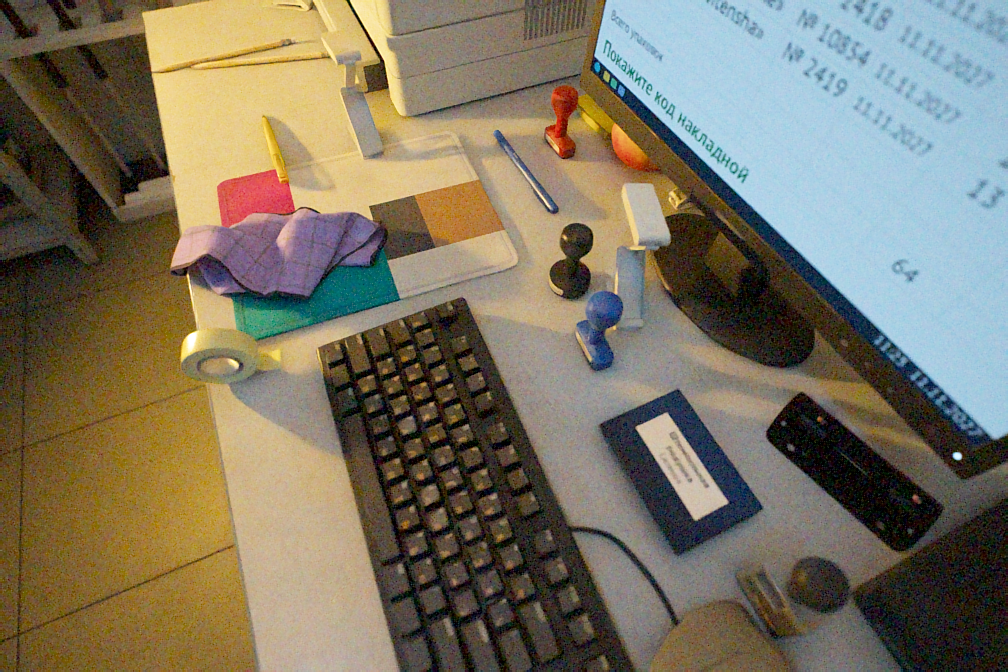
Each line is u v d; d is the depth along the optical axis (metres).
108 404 1.255
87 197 1.611
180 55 0.717
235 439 0.433
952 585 0.352
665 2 0.411
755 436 0.444
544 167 0.614
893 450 0.440
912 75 0.282
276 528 0.397
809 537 0.402
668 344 0.490
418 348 0.462
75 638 1.002
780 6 0.332
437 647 0.338
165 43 0.731
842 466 0.429
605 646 0.344
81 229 1.542
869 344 0.356
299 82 0.691
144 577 1.060
